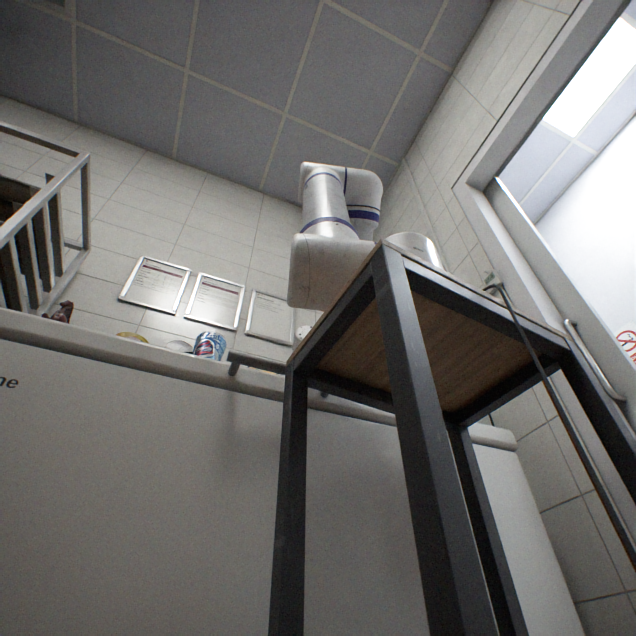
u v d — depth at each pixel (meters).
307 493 0.672
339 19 2.033
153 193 2.222
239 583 0.542
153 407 0.661
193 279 1.898
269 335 1.852
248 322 1.843
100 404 0.627
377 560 0.643
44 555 0.477
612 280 2.244
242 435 0.694
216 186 2.542
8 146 1.984
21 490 0.510
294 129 2.432
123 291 1.663
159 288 1.765
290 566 0.474
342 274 0.752
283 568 0.468
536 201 2.812
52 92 2.254
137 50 2.113
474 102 1.886
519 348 0.691
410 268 0.526
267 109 2.345
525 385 0.723
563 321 1.204
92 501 0.535
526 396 1.137
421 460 0.317
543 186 2.728
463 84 2.046
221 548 0.562
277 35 2.079
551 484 0.988
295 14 2.015
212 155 2.540
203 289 1.874
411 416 0.348
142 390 0.673
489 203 1.735
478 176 1.770
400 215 2.371
